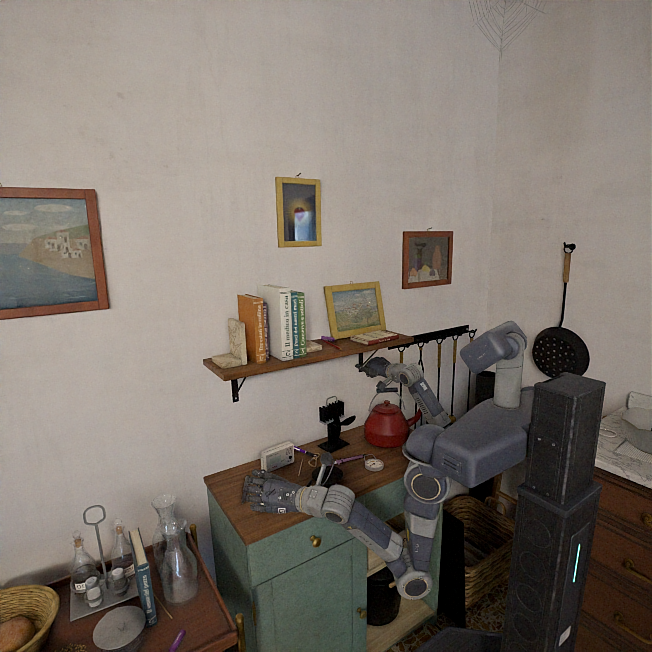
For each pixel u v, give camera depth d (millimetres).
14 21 926
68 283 1070
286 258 1424
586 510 879
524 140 1813
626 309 1564
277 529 1123
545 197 1771
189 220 1225
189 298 1263
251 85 1260
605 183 1566
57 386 1103
